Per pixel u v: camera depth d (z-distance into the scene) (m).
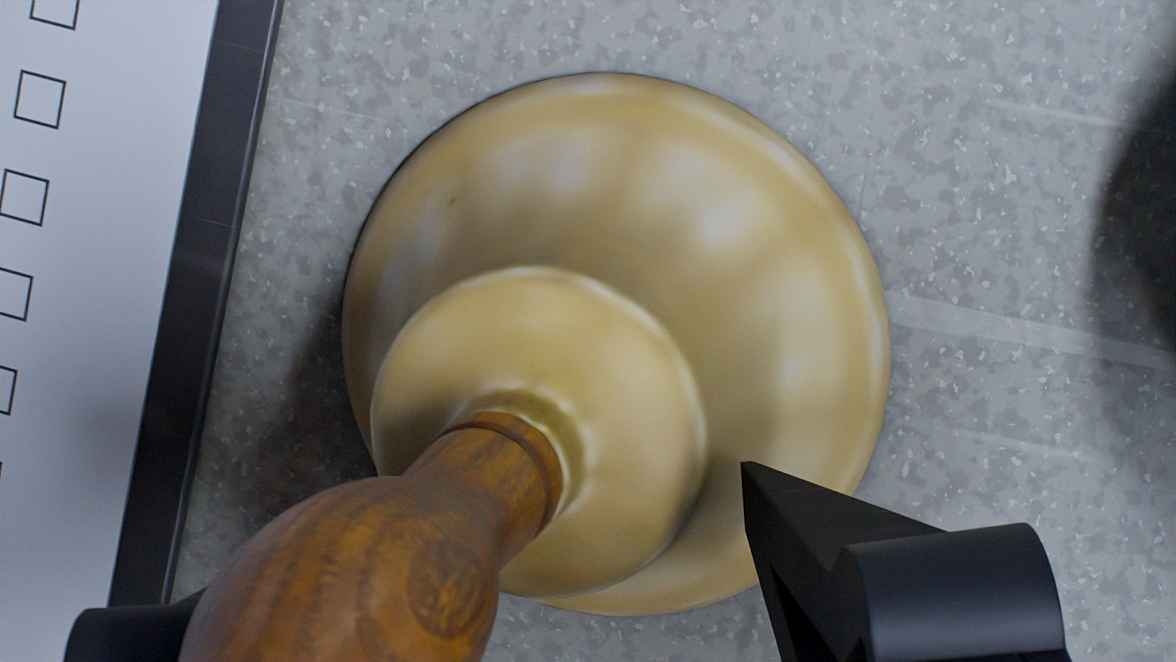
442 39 0.341
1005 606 0.231
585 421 0.284
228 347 0.358
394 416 0.295
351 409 0.355
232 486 0.362
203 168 0.349
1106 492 0.334
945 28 0.325
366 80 0.344
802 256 0.324
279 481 0.360
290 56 0.346
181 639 0.234
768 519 0.287
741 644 0.350
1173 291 0.326
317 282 0.352
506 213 0.316
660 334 0.289
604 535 0.291
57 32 0.348
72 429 0.361
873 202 0.332
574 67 0.337
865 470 0.339
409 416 0.293
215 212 0.350
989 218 0.329
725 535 0.328
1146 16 0.319
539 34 0.337
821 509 0.277
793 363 0.320
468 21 0.339
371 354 0.340
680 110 0.328
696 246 0.313
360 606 0.206
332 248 0.351
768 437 0.318
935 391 0.336
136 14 0.345
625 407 0.286
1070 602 0.338
